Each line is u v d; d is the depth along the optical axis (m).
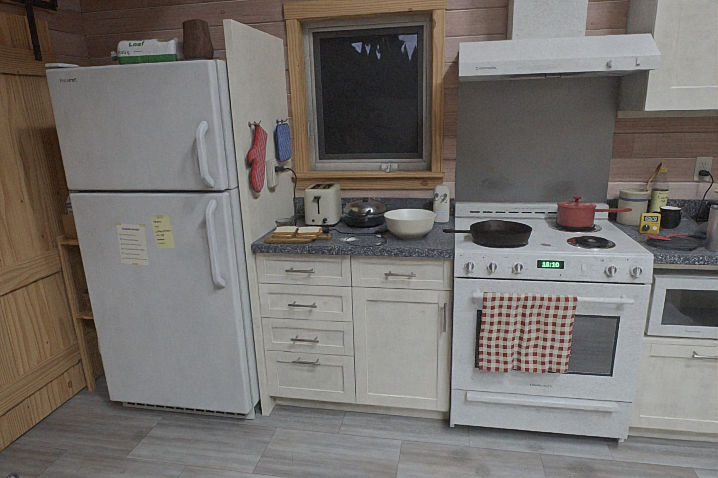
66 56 2.543
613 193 2.385
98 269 2.183
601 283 1.866
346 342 2.218
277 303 2.238
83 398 2.582
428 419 2.329
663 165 2.307
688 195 2.323
